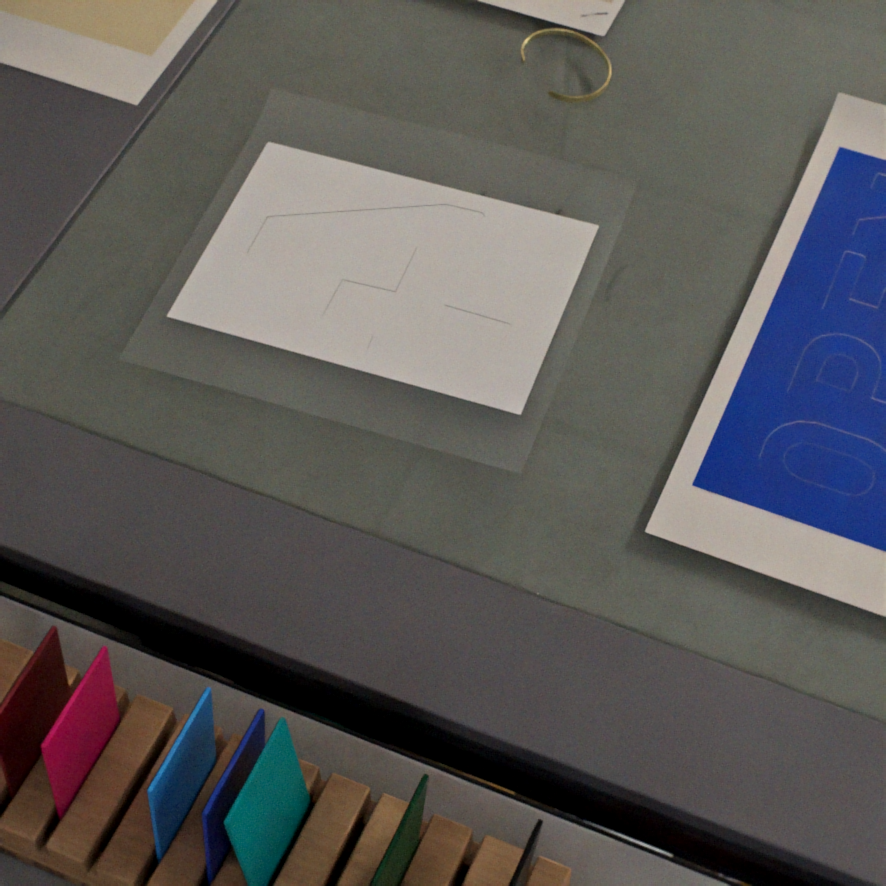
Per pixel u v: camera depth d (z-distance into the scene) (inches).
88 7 44.91
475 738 33.52
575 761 32.87
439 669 34.00
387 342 38.60
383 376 38.05
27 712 30.19
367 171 41.54
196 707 29.07
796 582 35.04
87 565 35.40
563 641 34.33
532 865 30.80
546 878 30.15
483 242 40.23
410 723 34.17
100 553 35.56
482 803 32.40
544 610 34.73
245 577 35.21
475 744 33.72
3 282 39.70
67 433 37.28
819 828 32.07
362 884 30.12
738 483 36.39
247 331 38.79
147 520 36.01
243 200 41.04
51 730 28.85
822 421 37.27
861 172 41.40
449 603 34.84
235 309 39.15
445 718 33.44
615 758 32.90
